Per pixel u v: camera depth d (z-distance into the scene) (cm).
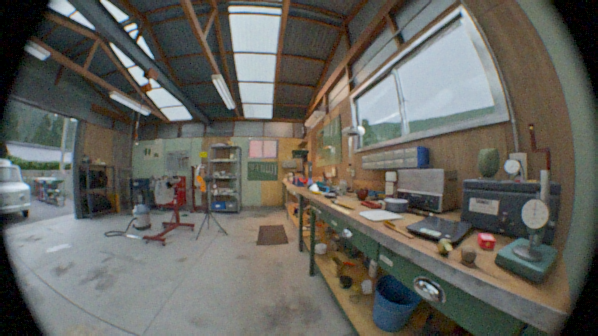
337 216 73.9
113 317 33.3
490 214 25.7
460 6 29.7
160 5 88.0
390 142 110.6
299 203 186.3
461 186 56.2
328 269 116.4
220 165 384.2
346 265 120.6
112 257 88.4
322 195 125.7
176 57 183.6
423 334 31.9
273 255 172.8
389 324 48.3
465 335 25.0
